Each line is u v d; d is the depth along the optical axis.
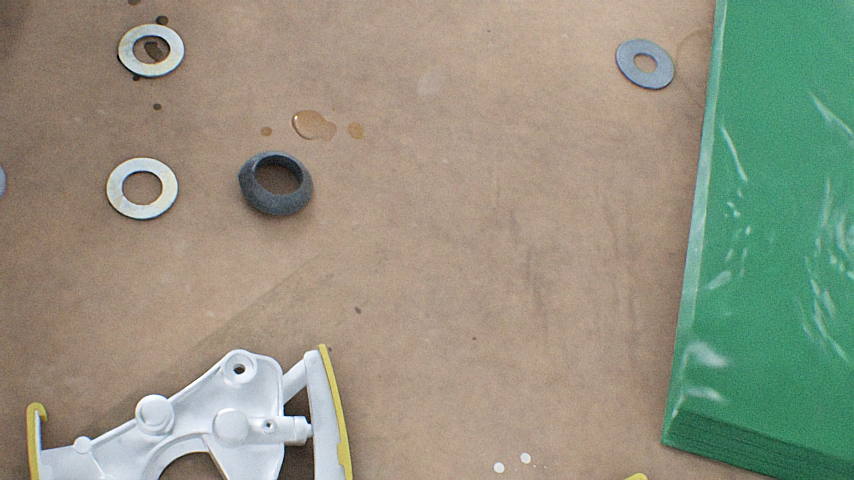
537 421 0.498
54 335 0.472
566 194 0.557
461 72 0.580
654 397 0.515
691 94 0.606
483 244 0.535
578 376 0.512
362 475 0.471
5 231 0.490
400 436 0.482
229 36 0.562
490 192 0.549
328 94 0.557
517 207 0.548
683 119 0.596
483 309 0.519
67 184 0.506
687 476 0.500
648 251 0.552
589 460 0.494
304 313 0.500
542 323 0.521
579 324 0.525
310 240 0.517
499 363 0.508
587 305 0.530
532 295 0.527
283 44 0.566
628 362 0.521
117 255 0.495
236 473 0.451
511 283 0.528
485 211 0.543
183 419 0.462
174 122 0.533
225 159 0.529
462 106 0.570
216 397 0.469
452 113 0.567
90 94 0.531
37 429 0.440
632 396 0.513
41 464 0.434
